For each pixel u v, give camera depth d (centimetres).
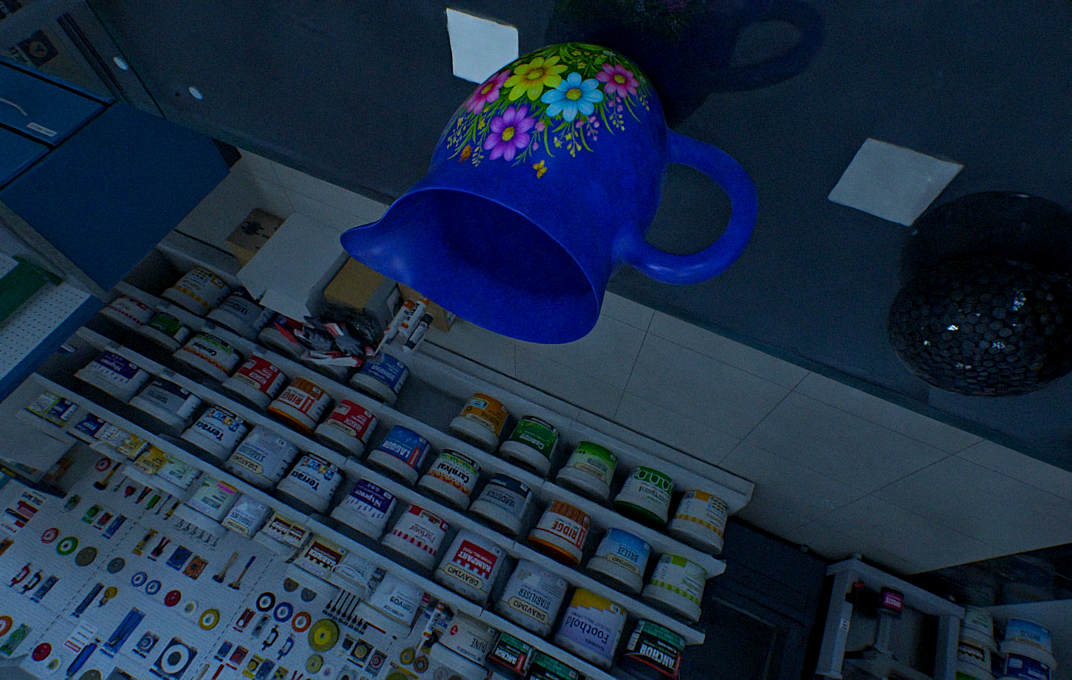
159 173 232.6
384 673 459.2
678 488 328.7
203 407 375.7
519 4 28.4
